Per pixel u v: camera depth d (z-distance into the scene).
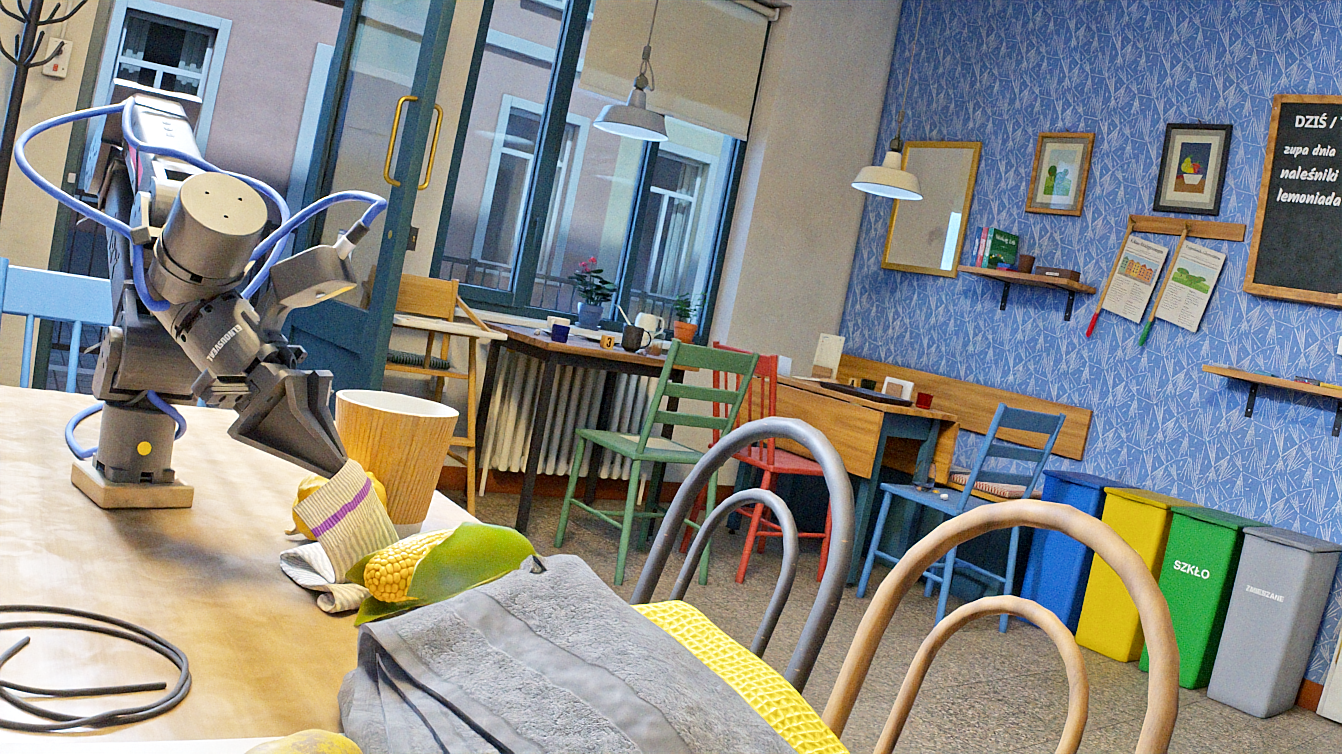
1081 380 4.322
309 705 0.505
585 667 0.464
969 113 4.980
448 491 4.361
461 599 0.513
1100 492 3.804
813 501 4.988
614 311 4.930
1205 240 3.911
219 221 0.640
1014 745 2.633
